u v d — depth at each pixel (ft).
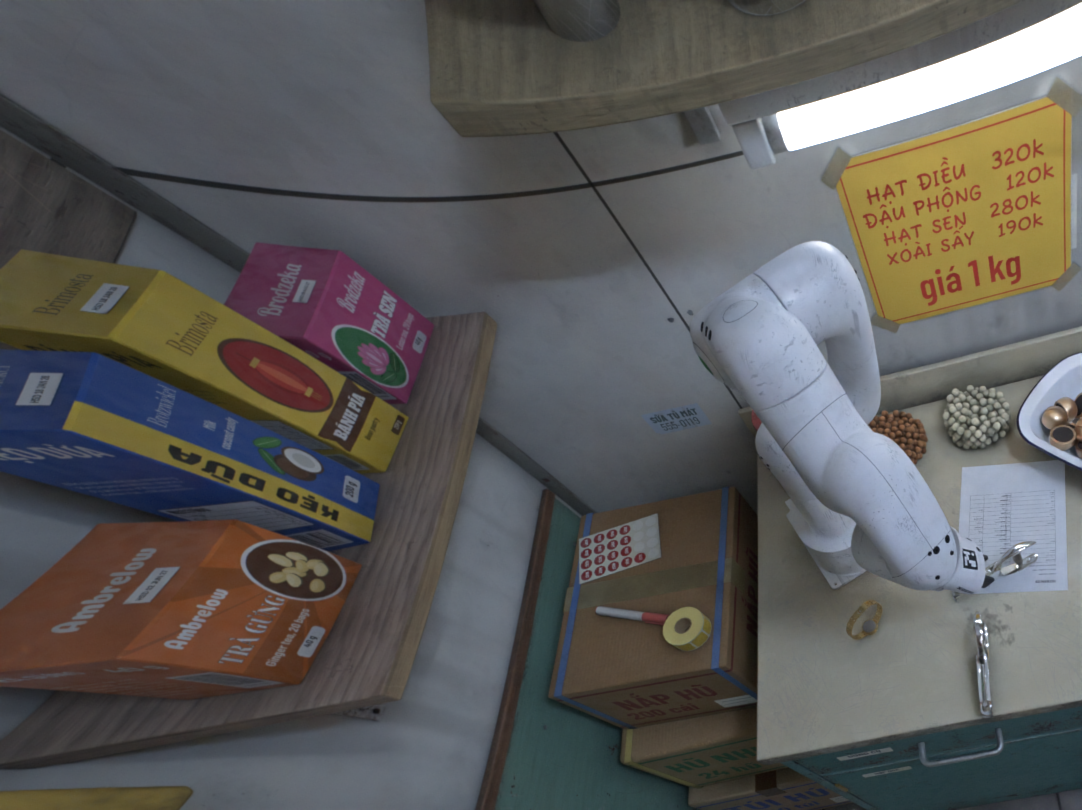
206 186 2.787
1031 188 2.854
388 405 2.701
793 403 1.822
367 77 2.492
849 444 1.891
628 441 3.831
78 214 2.743
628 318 3.152
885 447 1.896
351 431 2.569
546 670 3.738
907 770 3.686
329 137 2.621
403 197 2.728
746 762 4.381
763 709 3.091
